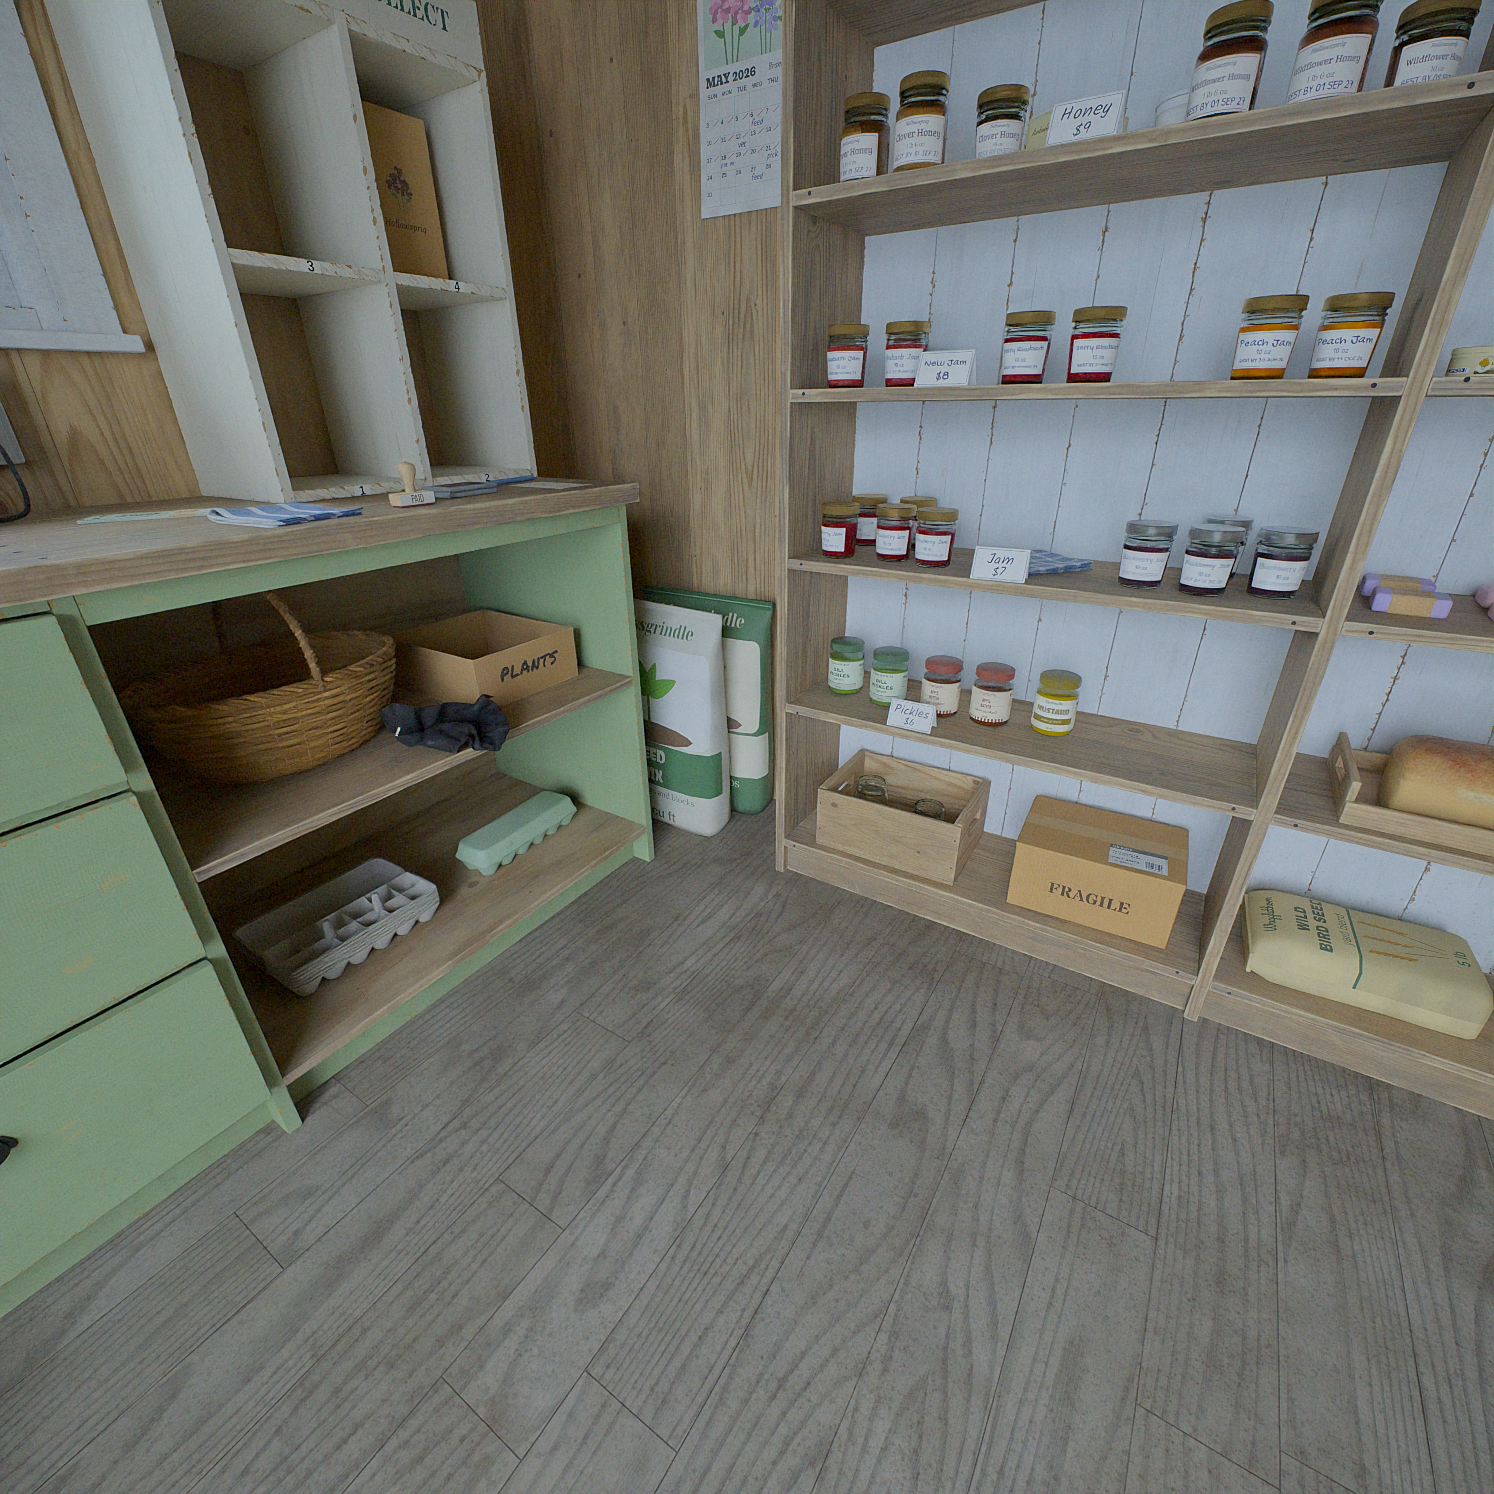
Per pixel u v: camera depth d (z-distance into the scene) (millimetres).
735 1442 777
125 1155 904
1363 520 918
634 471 1897
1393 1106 1139
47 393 1088
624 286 1705
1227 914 1200
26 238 1031
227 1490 743
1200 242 1113
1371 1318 873
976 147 1061
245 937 1307
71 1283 923
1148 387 989
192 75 1131
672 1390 820
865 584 1643
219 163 1186
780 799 1653
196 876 920
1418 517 1094
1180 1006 1330
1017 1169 1055
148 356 1178
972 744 1343
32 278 1045
